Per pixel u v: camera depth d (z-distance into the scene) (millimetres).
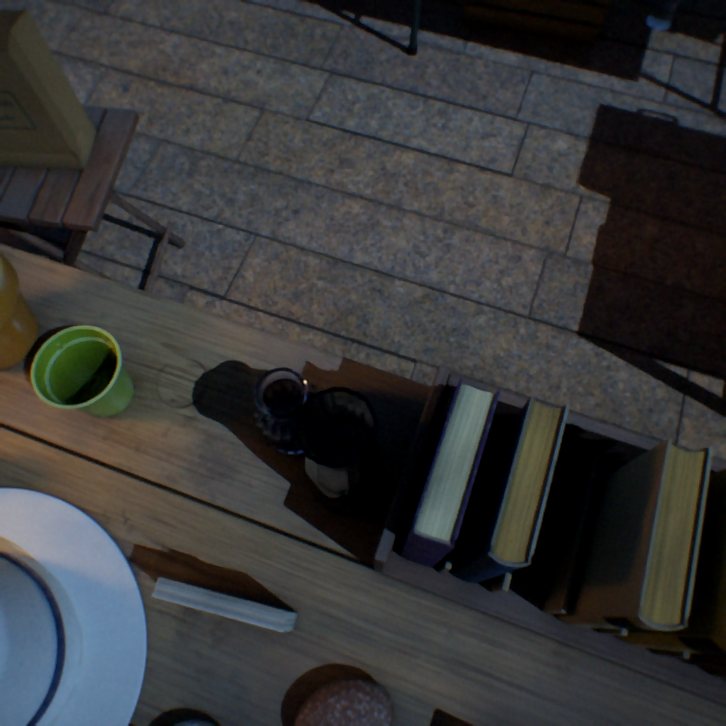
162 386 720
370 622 615
